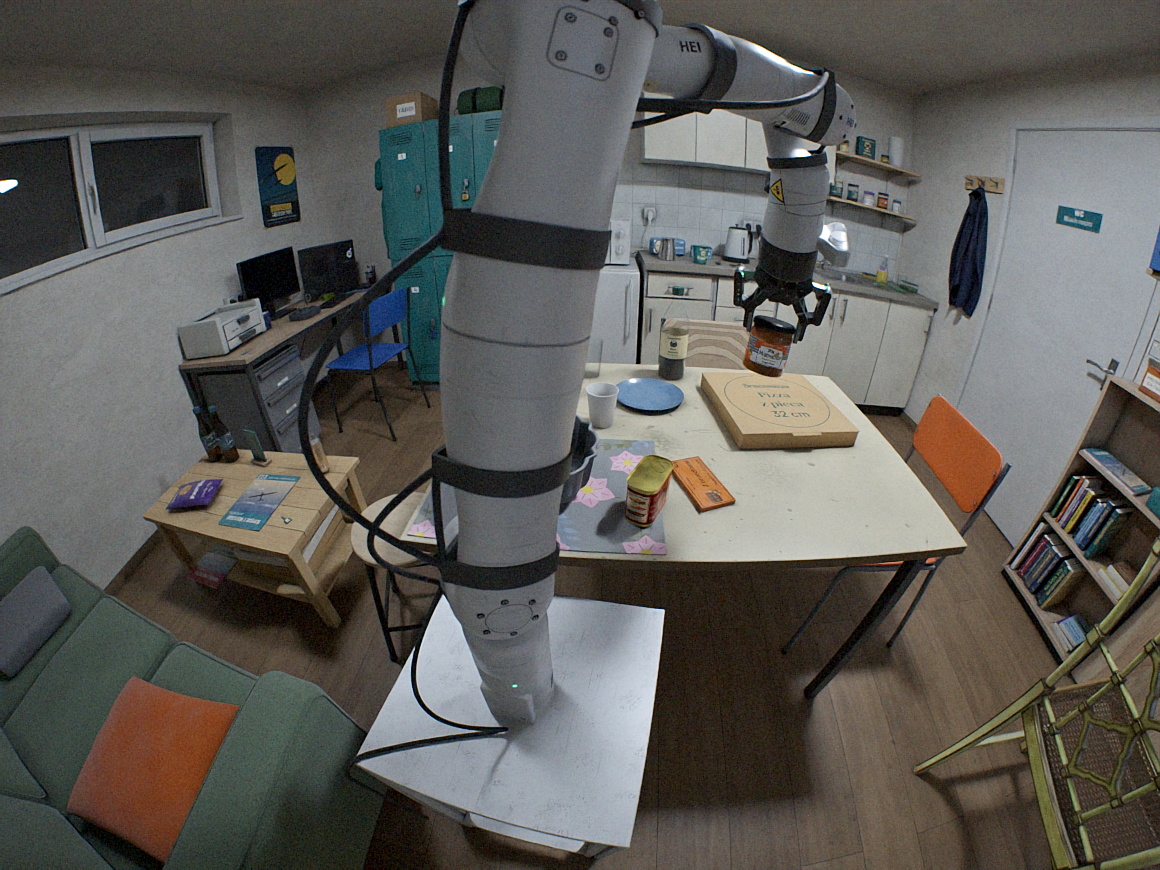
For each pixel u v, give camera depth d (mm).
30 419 802
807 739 883
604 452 894
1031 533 1065
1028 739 404
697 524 701
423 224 2263
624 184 2414
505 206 181
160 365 1526
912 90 1592
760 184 2280
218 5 733
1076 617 782
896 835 549
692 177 2331
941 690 879
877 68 1487
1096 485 789
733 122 1872
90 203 969
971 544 1397
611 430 974
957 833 475
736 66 218
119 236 1194
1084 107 550
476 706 495
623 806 371
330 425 2509
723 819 730
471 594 299
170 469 1623
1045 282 1075
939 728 771
